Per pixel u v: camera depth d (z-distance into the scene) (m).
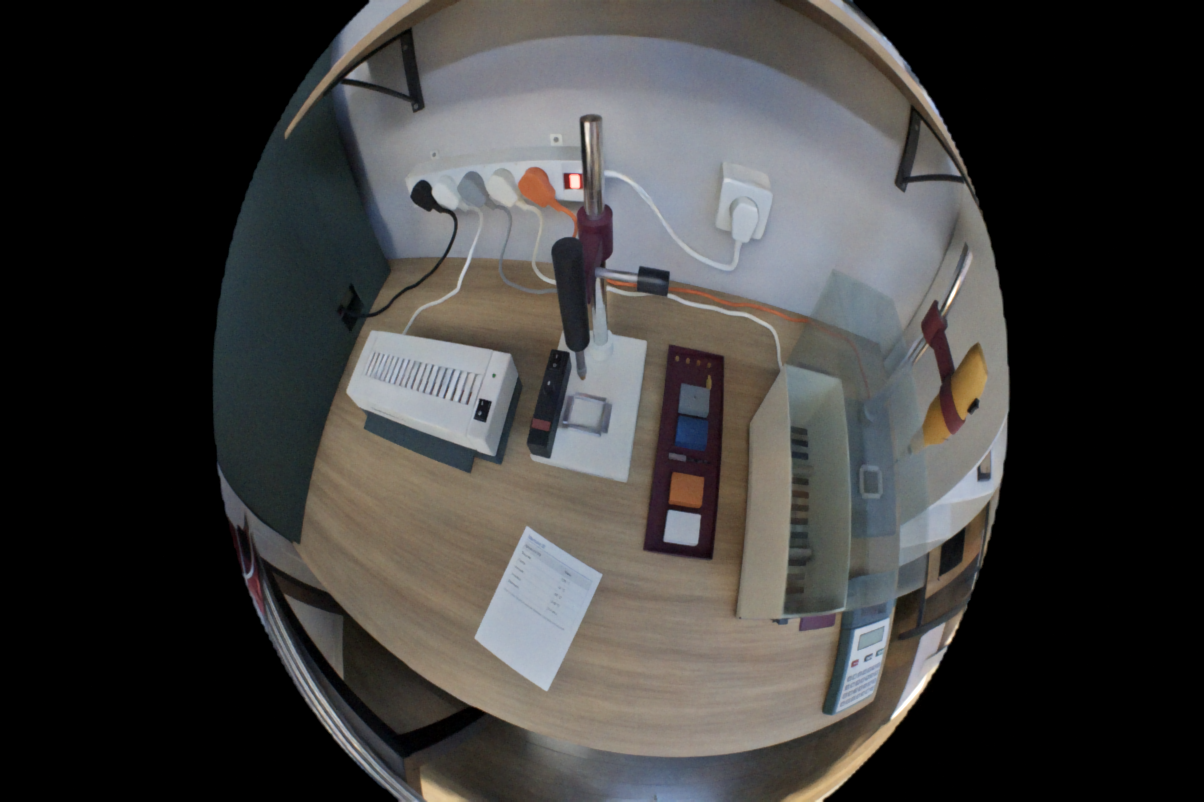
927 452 0.349
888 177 0.274
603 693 0.306
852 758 0.427
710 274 0.534
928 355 0.369
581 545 0.386
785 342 0.504
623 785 0.684
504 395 0.408
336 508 0.385
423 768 0.591
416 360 0.413
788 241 0.439
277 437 0.305
